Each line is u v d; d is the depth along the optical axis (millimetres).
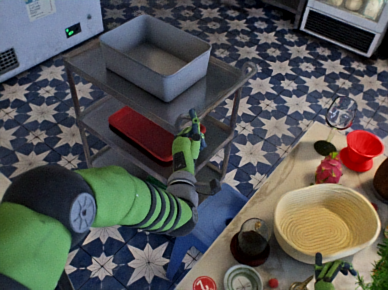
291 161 1210
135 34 1511
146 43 1574
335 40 3048
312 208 1074
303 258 927
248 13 3414
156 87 1300
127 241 1791
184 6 3435
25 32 2489
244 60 2893
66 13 2675
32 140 2199
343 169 1199
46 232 376
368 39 2881
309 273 952
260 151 2244
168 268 1621
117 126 1638
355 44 2944
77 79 2614
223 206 1426
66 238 394
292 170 1184
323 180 1098
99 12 2916
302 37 3178
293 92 2654
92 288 1628
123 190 509
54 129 2271
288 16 3419
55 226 384
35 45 2600
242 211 1068
